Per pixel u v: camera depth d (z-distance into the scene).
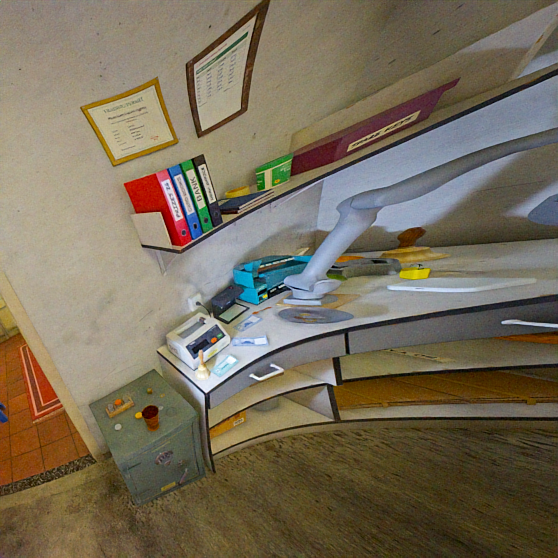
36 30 0.827
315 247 1.202
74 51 0.855
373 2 0.924
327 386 0.949
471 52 0.822
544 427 1.042
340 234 0.825
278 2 0.884
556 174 0.905
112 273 1.172
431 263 0.948
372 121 0.811
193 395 0.999
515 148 0.722
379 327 0.810
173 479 1.045
